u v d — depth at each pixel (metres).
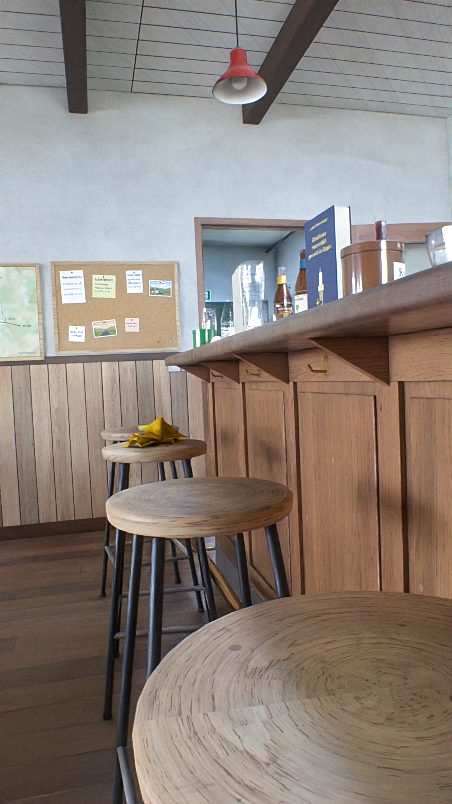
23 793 1.292
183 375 3.716
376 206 4.017
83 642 2.059
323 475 1.446
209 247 7.905
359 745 0.300
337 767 0.284
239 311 2.060
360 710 0.332
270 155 3.813
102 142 3.542
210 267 7.917
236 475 2.367
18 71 3.250
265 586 2.006
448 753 0.289
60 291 3.499
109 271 3.567
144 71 3.328
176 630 1.620
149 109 3.607
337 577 1.392
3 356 3.429
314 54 3.224
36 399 3.496
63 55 3.114
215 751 0.301
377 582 1.187
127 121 3.575
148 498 0.961
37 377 3.493
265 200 3.815
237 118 3.749
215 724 0.325
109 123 3.549
